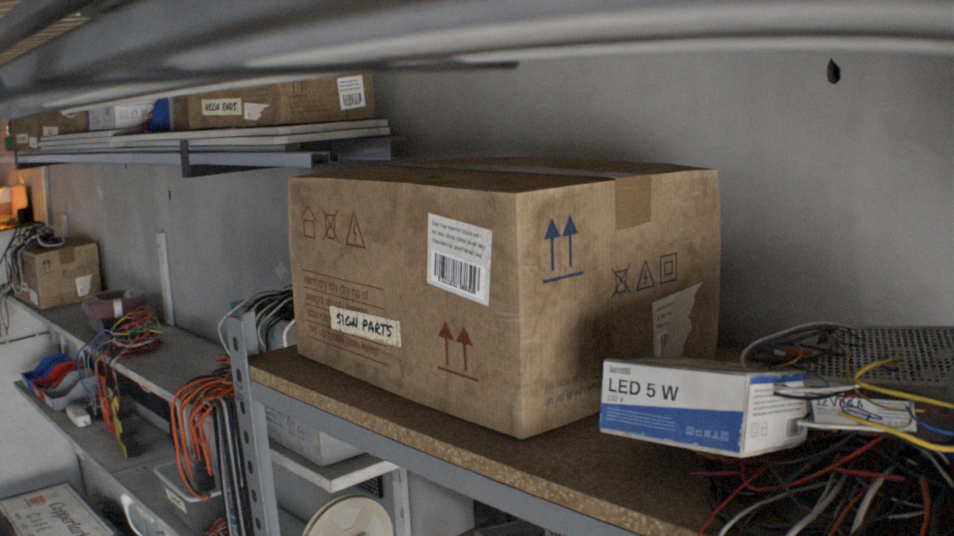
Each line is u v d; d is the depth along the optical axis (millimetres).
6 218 2952
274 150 1213
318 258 880
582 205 694
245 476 939
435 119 1227
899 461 531
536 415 692
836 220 817
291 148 1221
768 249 881
